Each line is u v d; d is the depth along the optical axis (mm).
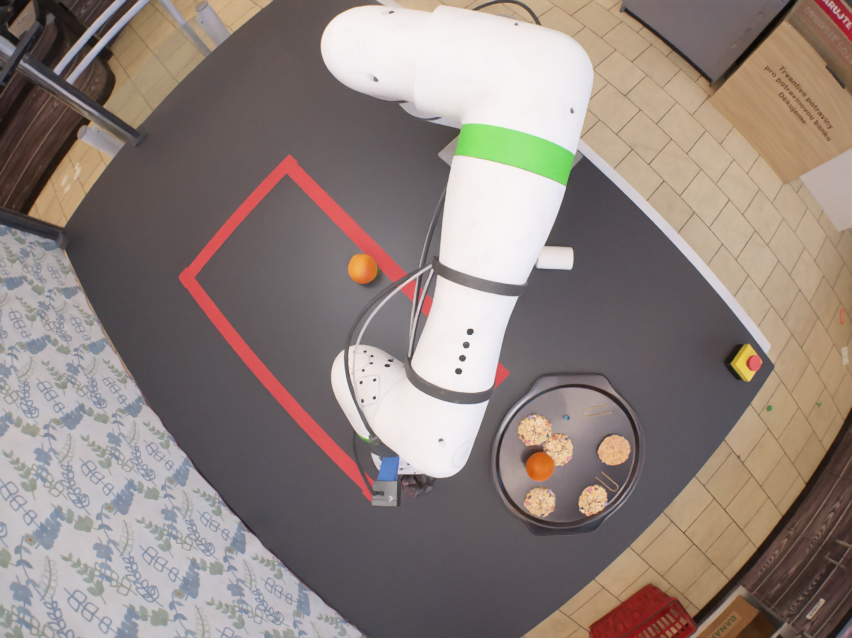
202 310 963
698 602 1454
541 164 361
